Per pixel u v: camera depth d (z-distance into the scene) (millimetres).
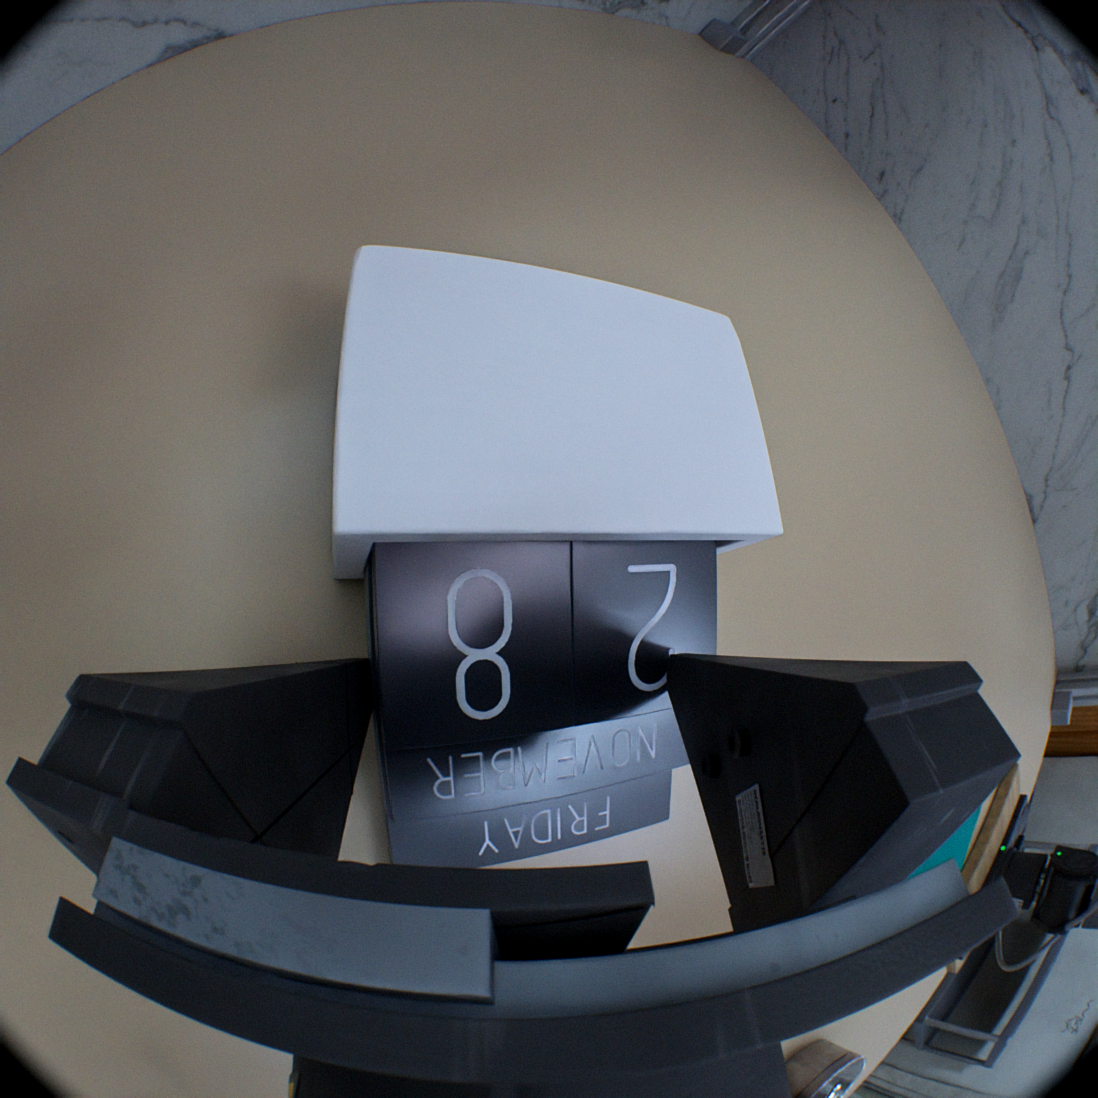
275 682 79
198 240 141
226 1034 97
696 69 319
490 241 192
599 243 215
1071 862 214
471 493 107
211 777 55
